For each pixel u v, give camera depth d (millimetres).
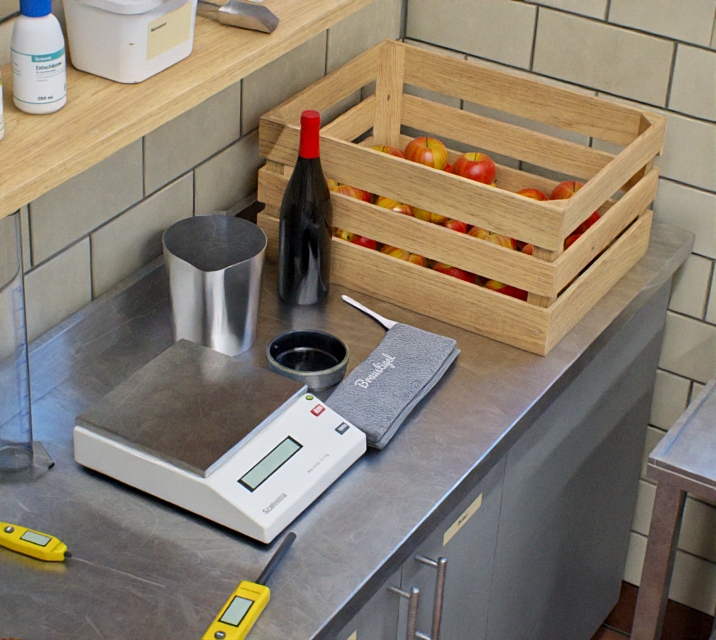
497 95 2868
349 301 2676
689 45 2828
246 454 2235
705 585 3272
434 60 2901
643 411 3088
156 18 2115
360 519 2233
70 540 2168
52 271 2393
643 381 3029
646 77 2885
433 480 2311
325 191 2592
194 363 2379
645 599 2583
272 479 2220
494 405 2466
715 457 2467
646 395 3073
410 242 2612
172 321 2531
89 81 2139
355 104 3017
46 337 2405
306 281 2642
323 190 2588
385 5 3000
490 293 2577
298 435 2291
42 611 2056
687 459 2460
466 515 2448
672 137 2907
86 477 2277
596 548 3098
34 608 2059
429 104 2944
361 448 2332
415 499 2274
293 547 2179
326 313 2650
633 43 2870
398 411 2391
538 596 2879
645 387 3052
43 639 2016
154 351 2537
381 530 2216
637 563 3333
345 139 2905
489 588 2640
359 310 2662
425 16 3052
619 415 2965
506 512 2602
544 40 2952
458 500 2328
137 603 2076
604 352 2780
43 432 2355
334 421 2333
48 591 2086
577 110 2803
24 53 2010
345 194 2714
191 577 2121
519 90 2843
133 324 2572
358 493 2278
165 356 2390
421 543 2257
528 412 2465
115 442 2240
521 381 2521
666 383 3123
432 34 3061
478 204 2520
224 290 2451
